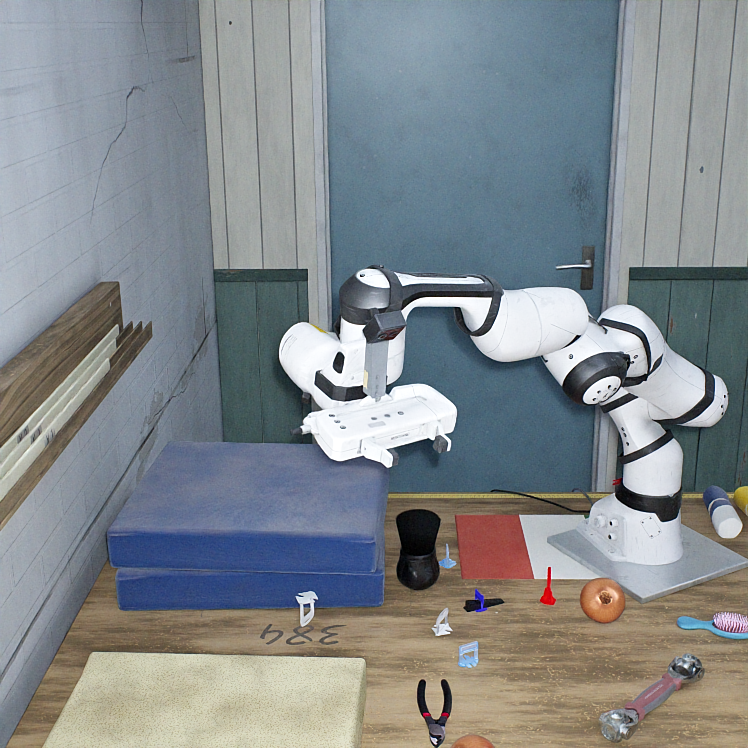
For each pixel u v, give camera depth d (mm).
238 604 1933
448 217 3534
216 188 3462
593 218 3525
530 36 3348
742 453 3702
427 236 3556
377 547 1906
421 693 1674
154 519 1938
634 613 1915
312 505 1987
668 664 1763
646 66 3313
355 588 1926
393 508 2338
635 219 3465
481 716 1636
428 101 3417
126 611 1939
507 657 1787
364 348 1424
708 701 1666
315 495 2029
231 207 3481
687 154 3395
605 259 3538
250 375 3651
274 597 1927
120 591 1919
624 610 1925
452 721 1625
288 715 1515
